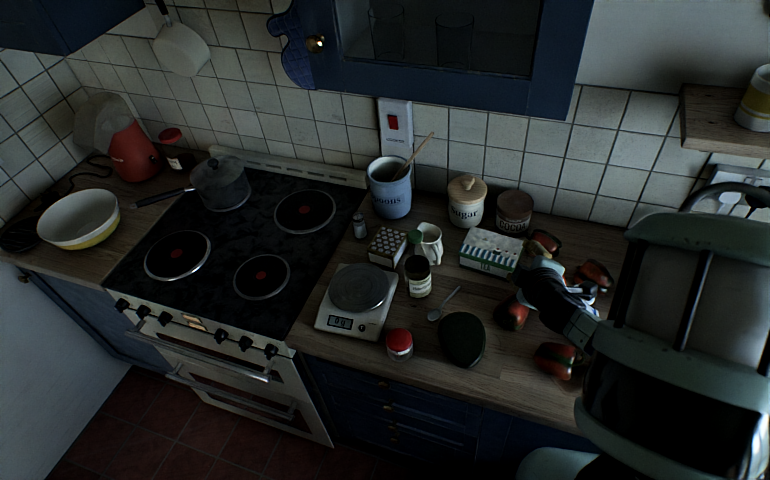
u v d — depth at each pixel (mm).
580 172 1254
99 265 1400
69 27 1158
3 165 1508
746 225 276
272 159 1585
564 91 802
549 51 762
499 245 1242
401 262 1320
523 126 1212
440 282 1265
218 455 1914
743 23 902
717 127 896
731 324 279
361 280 1229
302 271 1328
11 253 1461
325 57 914
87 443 1987
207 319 1270
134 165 1590
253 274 1324
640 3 933
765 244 267
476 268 1262
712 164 1115
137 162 1589
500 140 1267
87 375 1989
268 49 1304
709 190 324
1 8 1131
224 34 1317
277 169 1607
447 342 1089
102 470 1909
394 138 1338
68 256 1434
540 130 1204
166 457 1924
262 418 1818
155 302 1300
